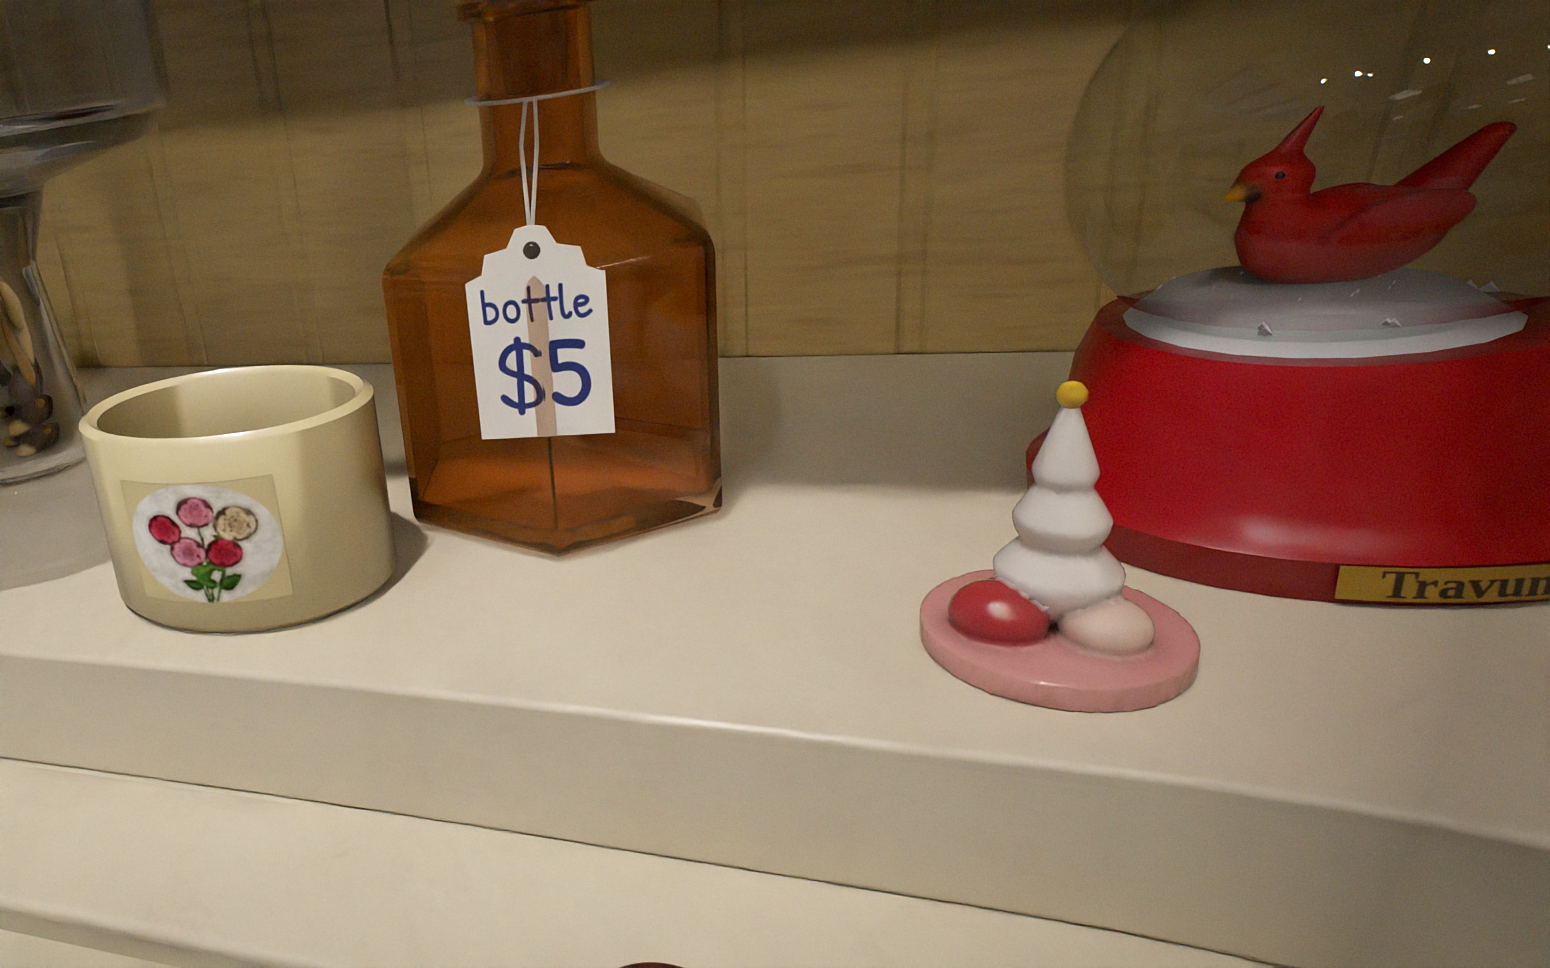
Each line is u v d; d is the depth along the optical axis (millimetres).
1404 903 161
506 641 220
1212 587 208
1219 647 192
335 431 226
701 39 335
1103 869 173
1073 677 181
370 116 380
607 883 199
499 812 212
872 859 187
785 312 356
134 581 242
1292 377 198
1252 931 169
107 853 224
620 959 183
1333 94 291
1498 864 155
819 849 190
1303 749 168
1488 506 196
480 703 204
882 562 231
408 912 198
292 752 225
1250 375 201
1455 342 197
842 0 319
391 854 212
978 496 253
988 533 237
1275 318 197
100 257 442
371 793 222
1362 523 198
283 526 227
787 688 195
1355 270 210
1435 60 285
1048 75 309
